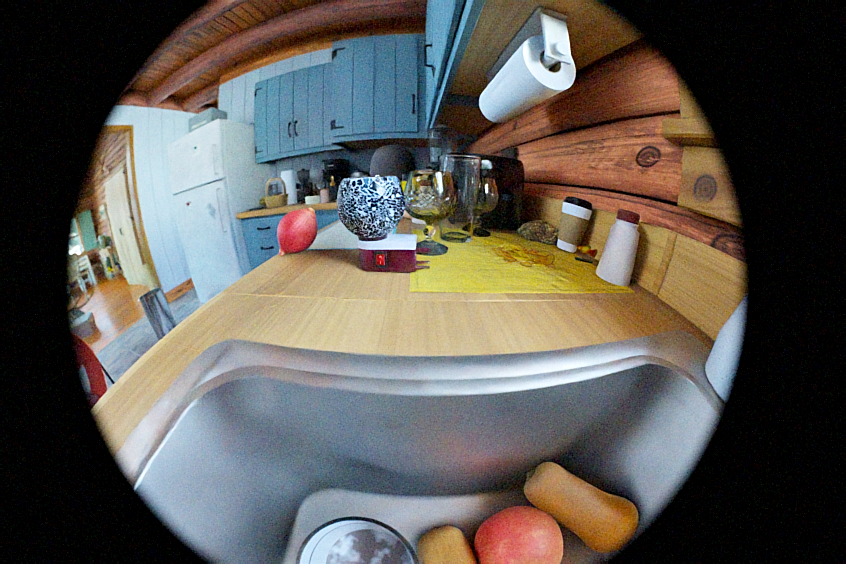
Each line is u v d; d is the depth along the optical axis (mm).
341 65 1012
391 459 146
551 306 203
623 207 292
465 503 172
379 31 1281
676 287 170
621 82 197
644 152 207
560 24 158
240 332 161
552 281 256
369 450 142
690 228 154
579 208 337
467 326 178
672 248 176
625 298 211
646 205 240
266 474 130
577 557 81
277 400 125
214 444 93
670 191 182
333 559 110
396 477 162
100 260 2490
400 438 133
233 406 112
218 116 1246
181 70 894
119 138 1615
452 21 239
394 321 186
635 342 133
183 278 2104
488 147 1033
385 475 161
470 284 248
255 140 1445
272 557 88
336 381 121
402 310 201
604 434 138
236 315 184
